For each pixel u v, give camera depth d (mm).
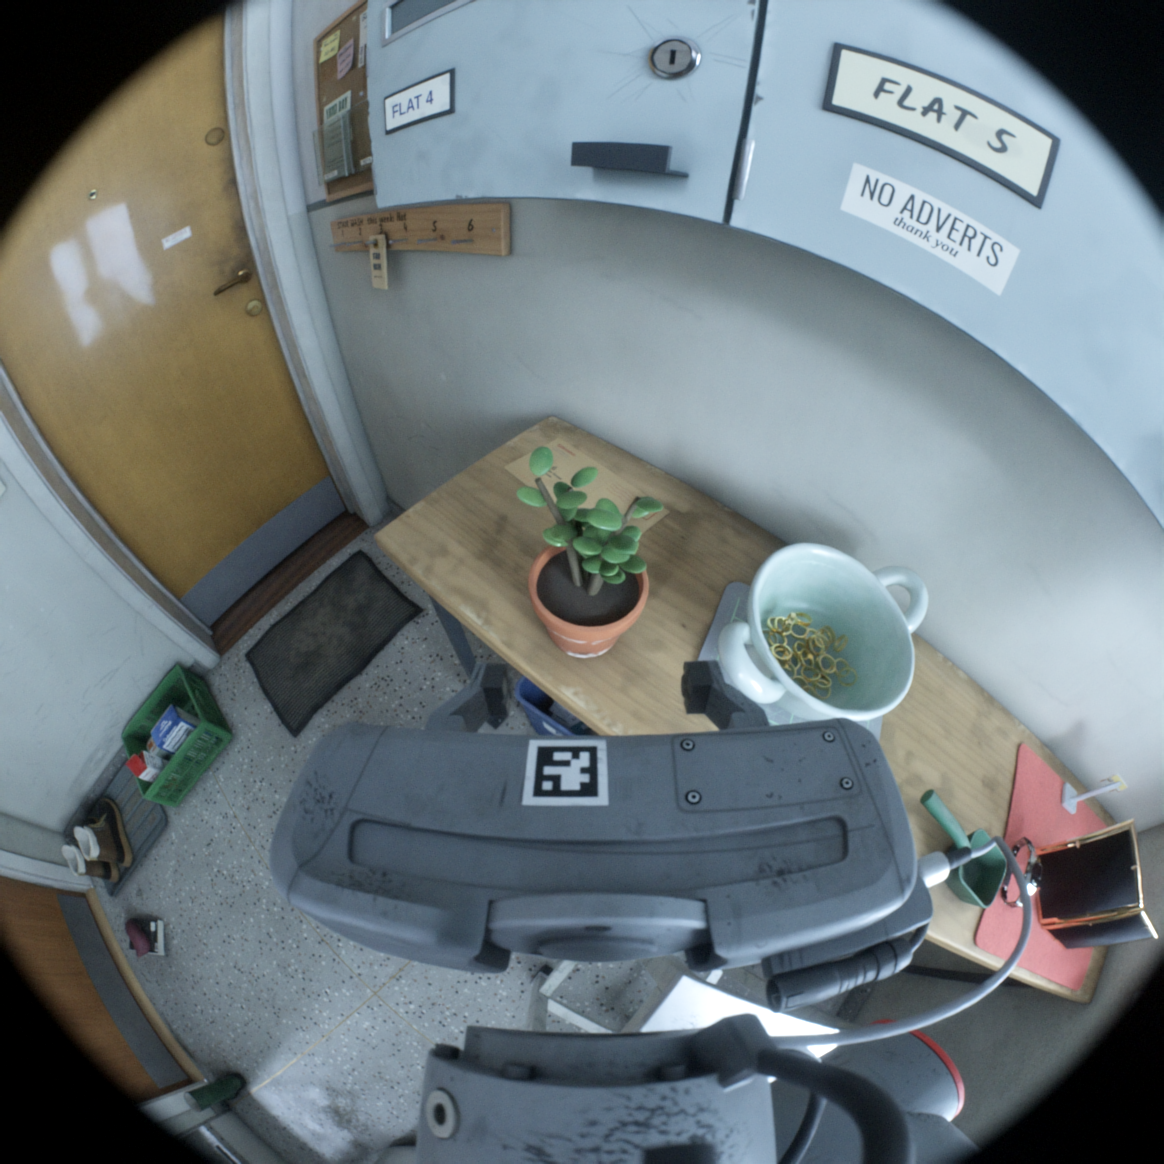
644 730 379
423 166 184
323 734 1066
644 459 606
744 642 351
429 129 156
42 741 458
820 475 434
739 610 458
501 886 86
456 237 474
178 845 742
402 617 1308
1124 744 219
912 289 105
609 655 422
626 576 383
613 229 370
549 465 277
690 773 113
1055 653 297
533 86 111
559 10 63
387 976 691
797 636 423
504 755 121
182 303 574
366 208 528
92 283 294
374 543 1492
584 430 643
